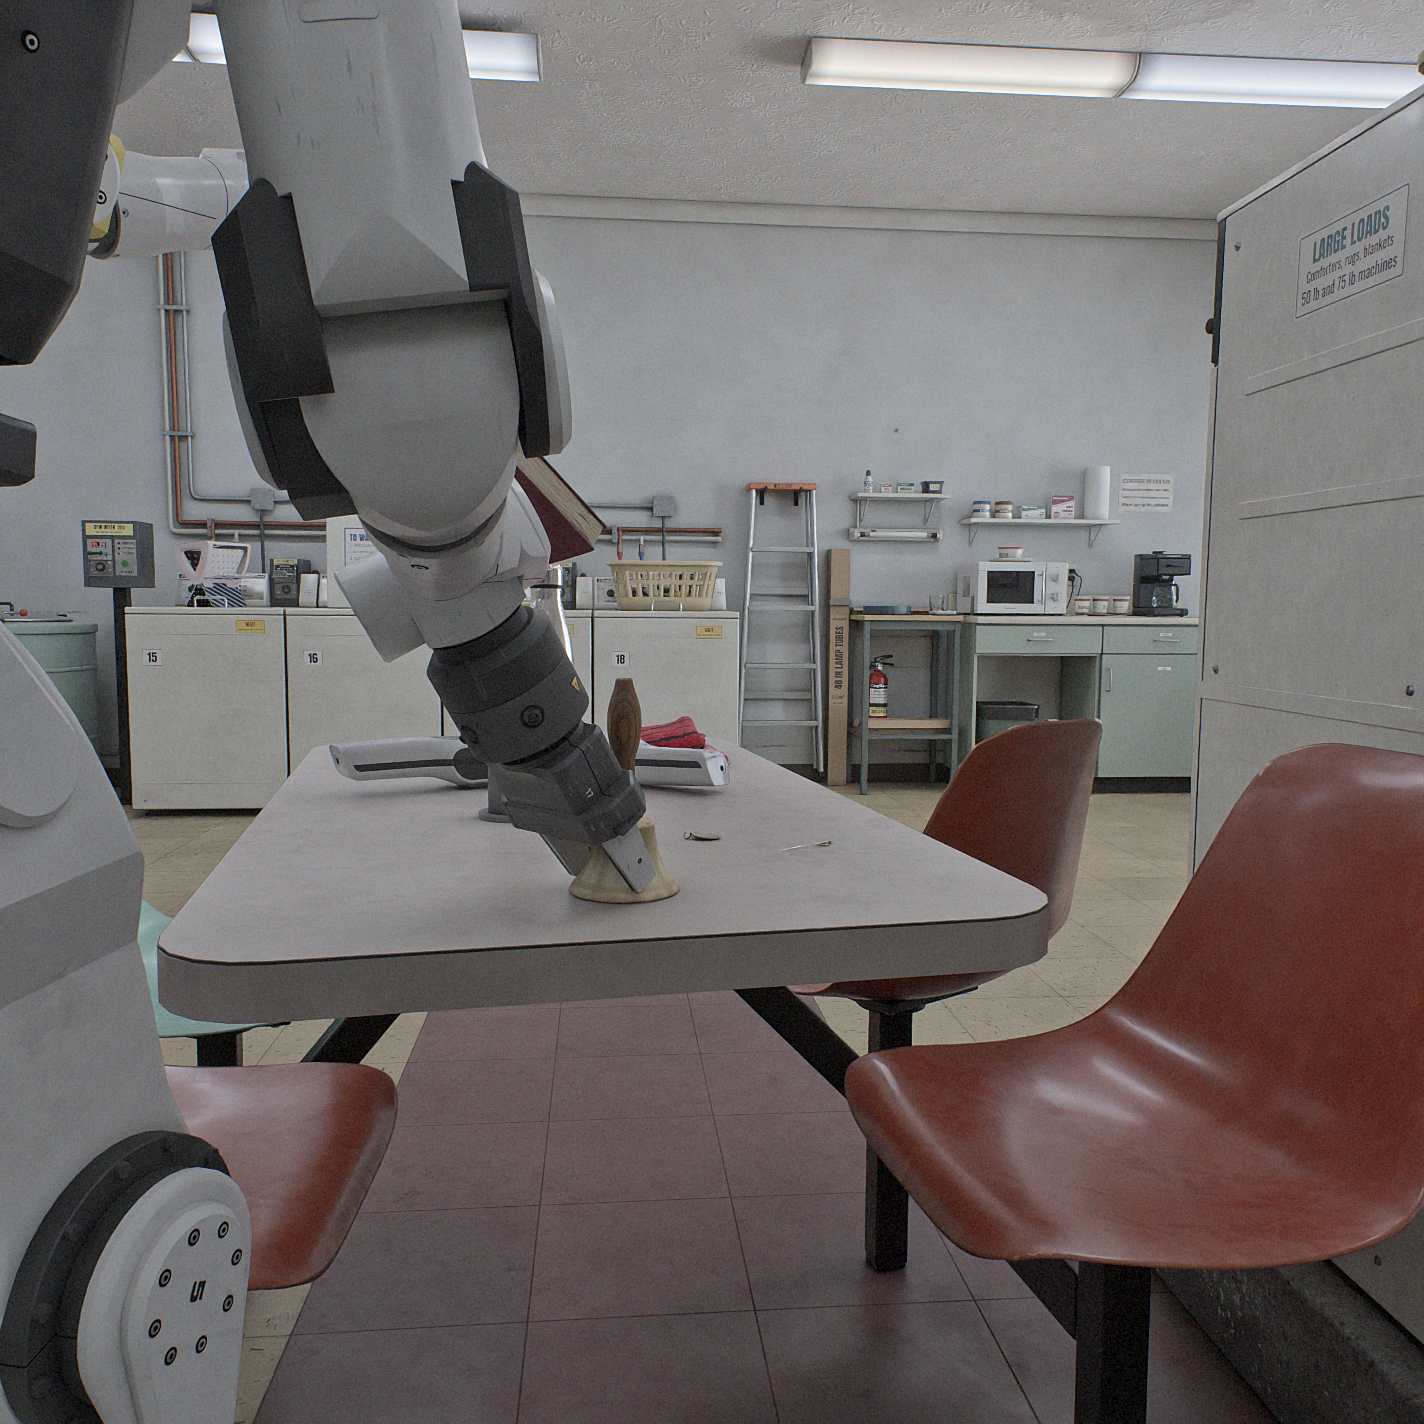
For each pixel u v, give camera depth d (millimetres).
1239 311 1571
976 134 5140
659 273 6024
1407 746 1245
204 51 4172
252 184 436
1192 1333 1572
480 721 760
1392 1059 1045
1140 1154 1135
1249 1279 1457
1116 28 4204
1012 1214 964
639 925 790
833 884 909
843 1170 2006
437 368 469
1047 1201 991
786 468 6176
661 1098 2289
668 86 4684
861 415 6187
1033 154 5364
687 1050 2534
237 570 5539
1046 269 6208
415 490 495
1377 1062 1067
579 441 6064
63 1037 574
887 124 5037
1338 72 4456
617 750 867
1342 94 4549
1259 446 1522
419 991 729
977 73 4374
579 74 4587
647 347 6052
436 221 431
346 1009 720
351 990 720
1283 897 1227
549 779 787
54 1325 559
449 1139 2110
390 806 1239
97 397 5828
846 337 6142
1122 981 3027
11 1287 552
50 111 479
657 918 808
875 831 1123
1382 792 1142
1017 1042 1351
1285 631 1464
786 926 790
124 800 5537
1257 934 1247
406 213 426
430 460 488
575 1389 1448
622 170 5590
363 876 925
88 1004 588
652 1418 1398
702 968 770
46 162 482
